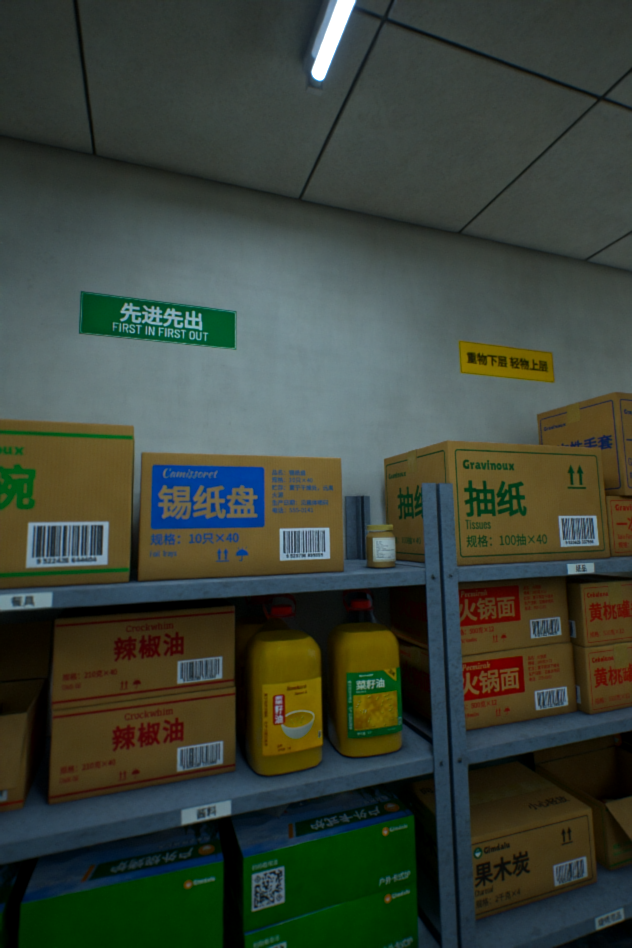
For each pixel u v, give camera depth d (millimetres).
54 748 880
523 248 1889
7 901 827
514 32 1058
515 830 1158
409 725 1208
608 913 1119
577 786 1529
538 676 1228
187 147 1359
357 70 1140
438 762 1021
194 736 960
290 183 1509
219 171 1452
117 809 852
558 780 1406
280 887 950
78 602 839
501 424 1751
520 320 1840
